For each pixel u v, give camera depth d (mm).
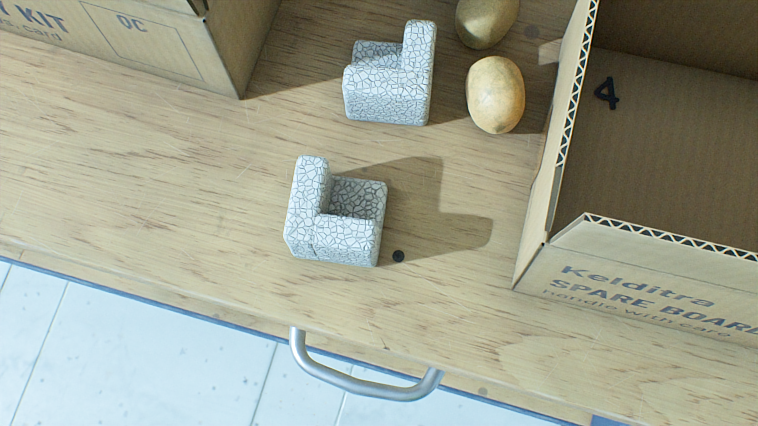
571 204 538
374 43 565
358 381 598
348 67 522
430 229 540
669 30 528
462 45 580
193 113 571
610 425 1010
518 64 574
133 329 1394
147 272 538
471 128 561
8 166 563
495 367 513
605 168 544
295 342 606
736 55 536
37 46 590
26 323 1403
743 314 437
